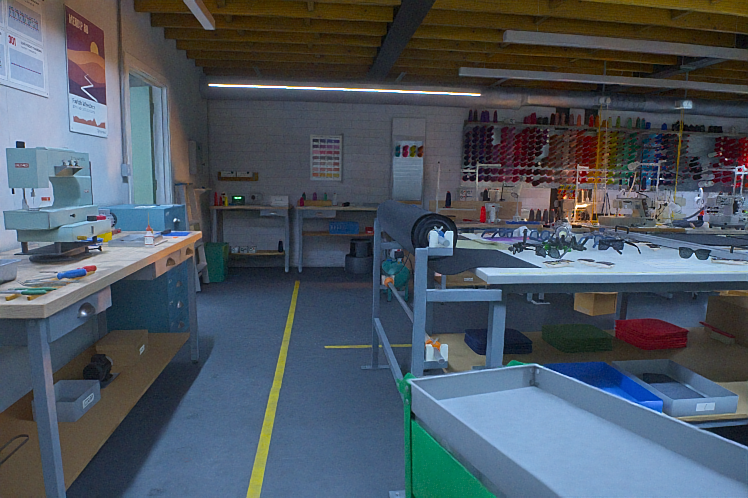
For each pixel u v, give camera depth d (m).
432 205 4.991
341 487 1.860
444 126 6.434
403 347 3.453
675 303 4.828
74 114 2.731
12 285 1.472
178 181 4.857
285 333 3.711
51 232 1.815
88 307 1.542
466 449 0.795
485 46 4.667
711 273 1.798
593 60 5.179
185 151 5.104
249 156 6.225
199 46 4.736
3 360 2.107
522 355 2.666
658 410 1.944
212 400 2.570
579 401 1.004
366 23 4.162
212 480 1.882
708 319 3.109
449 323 4.052
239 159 6.216
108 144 3.210
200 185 5.769
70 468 1.603
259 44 4.794
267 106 6.154
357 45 4.555
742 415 1.984
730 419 1.992
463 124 6.457
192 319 3.030
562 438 0.856
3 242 2.113
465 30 4.260
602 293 4.255
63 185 2.020
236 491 1.819
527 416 0.965
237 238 6.363
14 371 2.186
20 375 2.232
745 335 2.820
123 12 3.410
